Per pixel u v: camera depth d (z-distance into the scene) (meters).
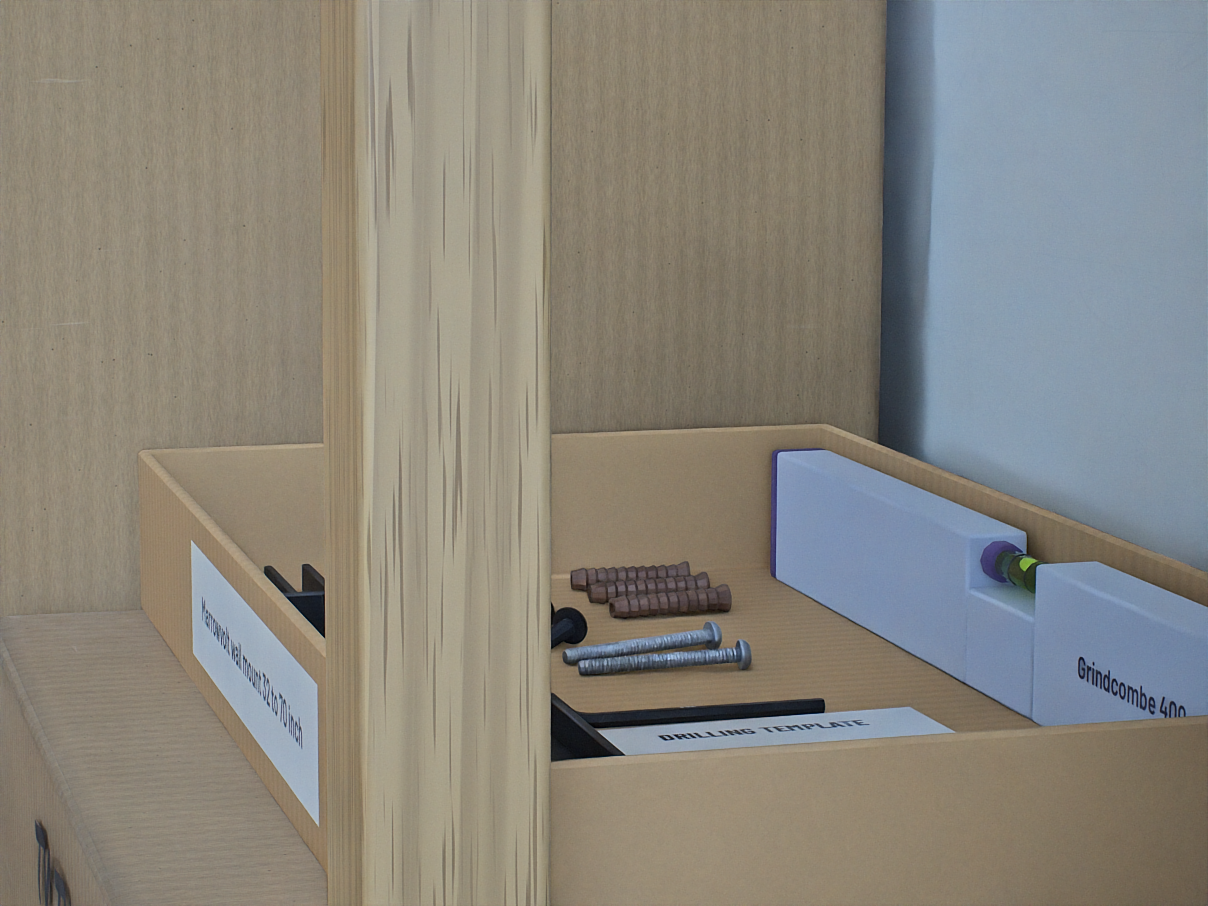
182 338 1.043
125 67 1.024
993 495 0.943
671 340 1.094
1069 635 0.831
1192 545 0.932
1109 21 0.973
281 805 0.775
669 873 0.619
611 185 1.079
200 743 0.844
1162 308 0.945
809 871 0.628
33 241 1.024
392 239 0.529
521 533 0.543
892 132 1.157
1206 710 0.755
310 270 1.052
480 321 0.536
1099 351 0.990
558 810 0.610
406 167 0.528
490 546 0.542
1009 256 1.056
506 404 0.539
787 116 1.094
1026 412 1.047
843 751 0.626
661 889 0.619
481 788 0.548
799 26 1.090
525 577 0.545
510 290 0.536
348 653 0.549
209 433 1.050
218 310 1.045
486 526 0.541
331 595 0.563
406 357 0.533
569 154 1.072
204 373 1.047
